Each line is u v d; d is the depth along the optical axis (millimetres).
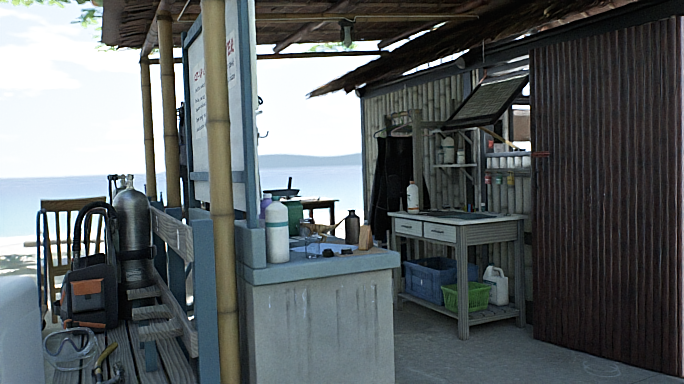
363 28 4699
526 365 3018
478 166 4184
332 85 5545
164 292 2429
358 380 2030
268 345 1869
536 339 3448
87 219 2475
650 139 2803
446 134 4553
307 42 4881
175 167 3085
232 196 1933
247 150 1821
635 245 2894
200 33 2577
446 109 4523
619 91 2918
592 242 3089
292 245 2336
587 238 3110
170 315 2161
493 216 3612
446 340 3491
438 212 4027
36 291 1659
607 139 2984
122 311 2635
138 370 1962
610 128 2972
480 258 4219
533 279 3415
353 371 2019
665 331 2796
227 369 1921
